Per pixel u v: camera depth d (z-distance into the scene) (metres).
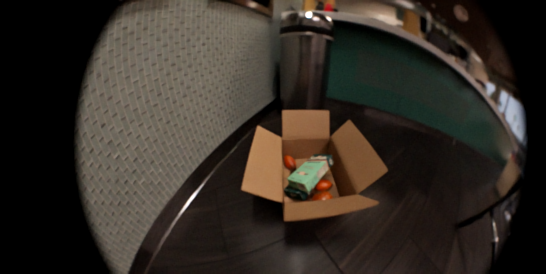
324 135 0.612
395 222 0.391
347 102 1.219
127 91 0.111
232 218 0.403
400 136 0.941
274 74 1.022
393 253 0.291
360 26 0.753
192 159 0.434
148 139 0.222
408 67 0.805
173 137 0.328
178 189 0.357
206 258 0.257
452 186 0.467
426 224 0.341
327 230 0.397
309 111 0.591
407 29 0.625
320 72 0.791
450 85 0.656
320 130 0.607
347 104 1.230
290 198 0.491
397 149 0.788
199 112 0.435
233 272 0.248
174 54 0.235
